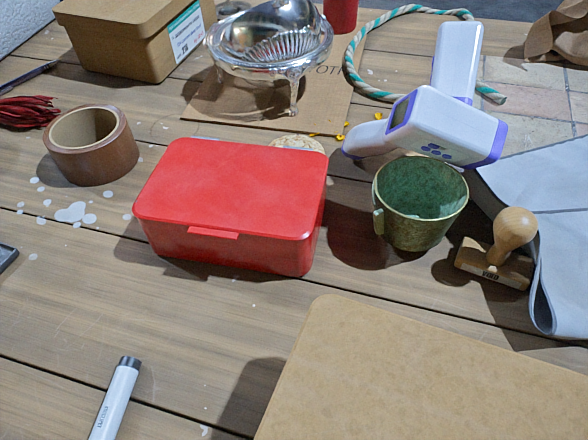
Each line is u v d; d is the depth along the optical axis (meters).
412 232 0.358
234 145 0.417
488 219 0.424
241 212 0.361
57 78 0.627
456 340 0.250
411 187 0.411
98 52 0.596
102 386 0.334
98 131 0.515
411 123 0.335
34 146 0.528
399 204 0.417
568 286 0.367
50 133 0.462
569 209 0.423
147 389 0.331
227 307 0.373
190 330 0.361
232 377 0.334
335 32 0.664
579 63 0.579
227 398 0.324
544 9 2.362
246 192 0.376
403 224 0.353
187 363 0.342
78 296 0.387
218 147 0.417
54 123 0.474
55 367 0.345
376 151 0.433
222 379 0.333
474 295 0.370
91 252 0.418
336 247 0.410
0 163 0.510
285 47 0.482
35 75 0.629
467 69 0.377
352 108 0.550
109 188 0.474
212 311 0.371
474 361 0.242
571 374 0.235
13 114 0.551
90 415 0.320
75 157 0.444
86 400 0.327
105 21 0.544
